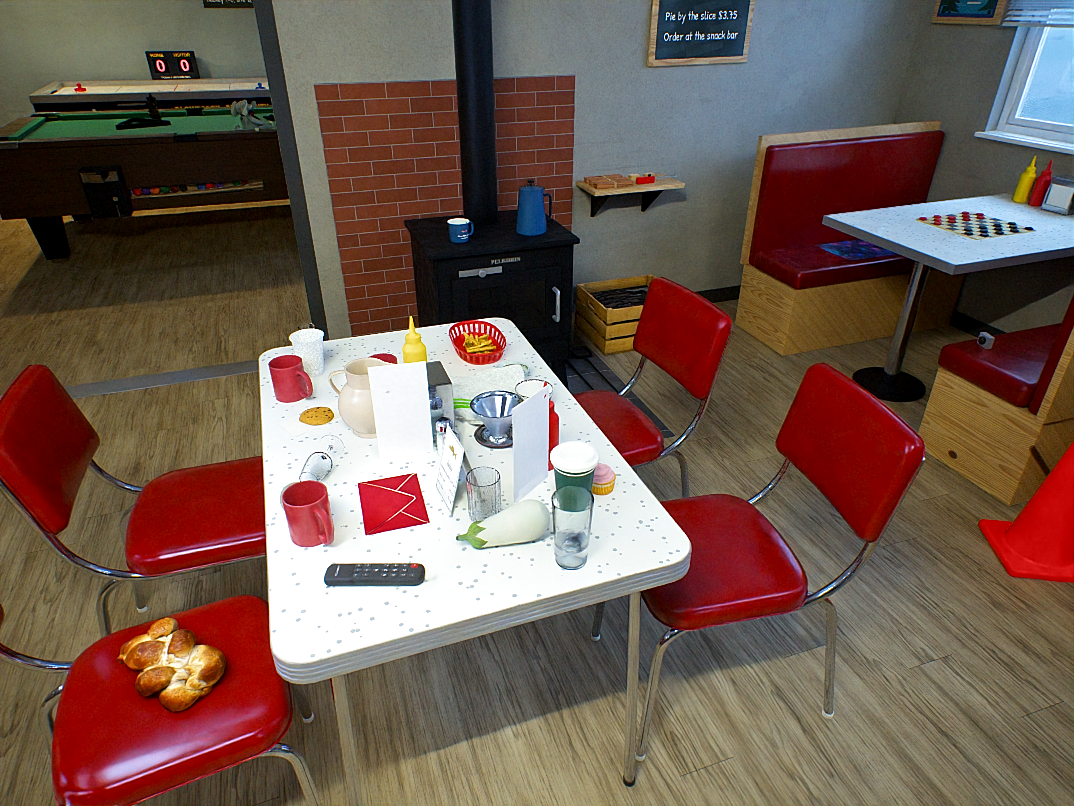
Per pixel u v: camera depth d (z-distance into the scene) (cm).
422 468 155.7
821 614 218.2
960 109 377.9
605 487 146.1
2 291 449.9
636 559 130.7
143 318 414.3
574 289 397.6
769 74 376.9
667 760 177.2
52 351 376.6
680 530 137.8
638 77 353.6
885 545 245.2
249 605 156.9
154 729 130.8
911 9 387.6
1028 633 212.6
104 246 528.4
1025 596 225.3
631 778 170.2
